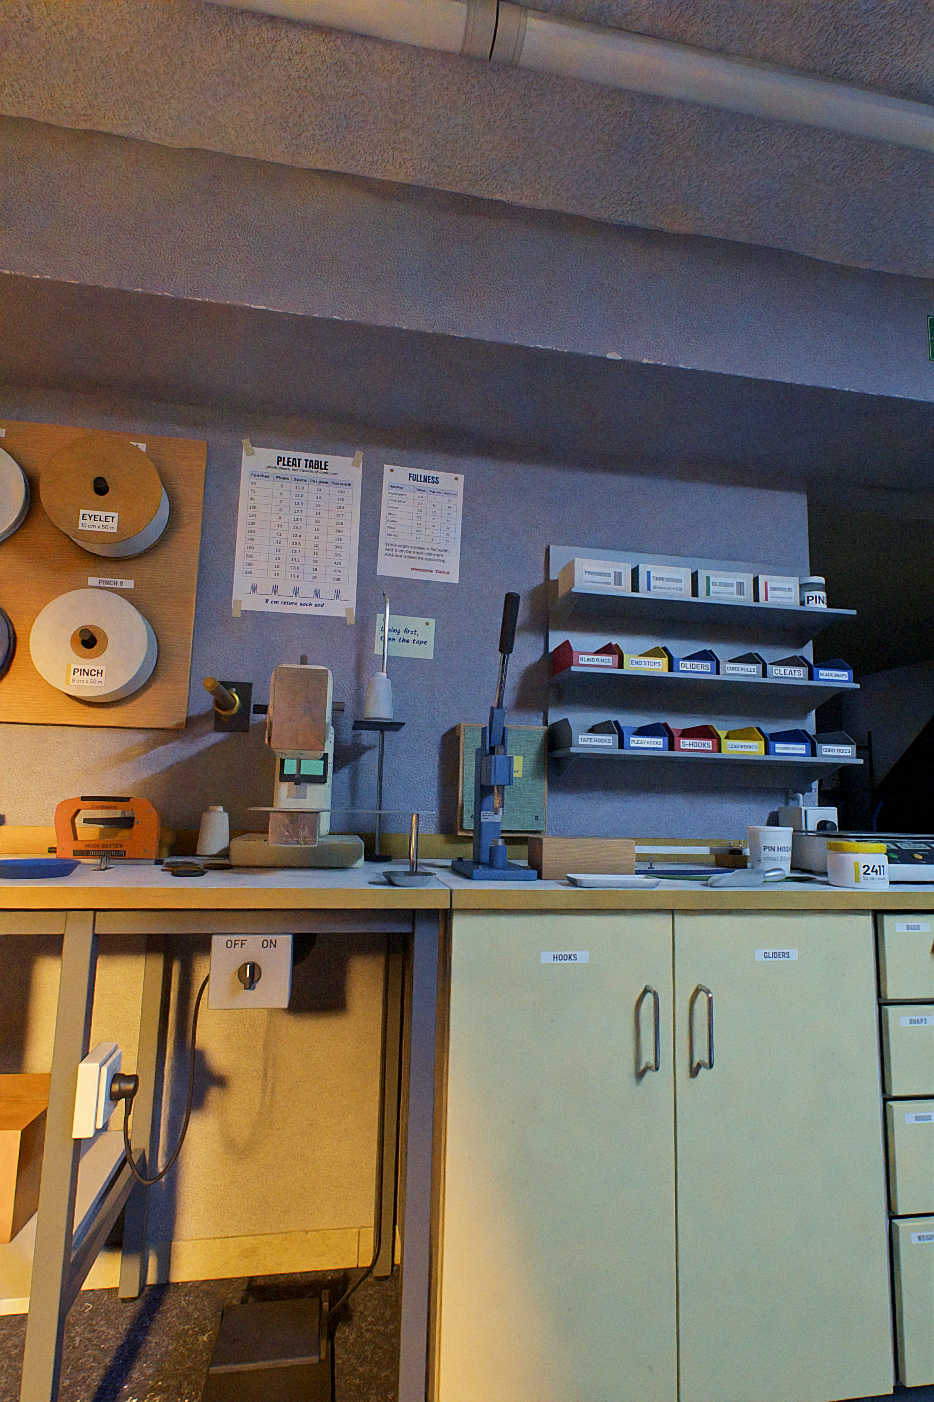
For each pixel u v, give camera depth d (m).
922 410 1.769
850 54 1.268
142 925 1.115
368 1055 1.718
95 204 1.428
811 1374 1.183
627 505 2.019
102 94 1.375
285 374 1.688
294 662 1.802
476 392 1.742
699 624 1.991
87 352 1.624
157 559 1.745
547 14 1.210
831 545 3.578
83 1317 1.466
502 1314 1.111
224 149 1.485
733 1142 1.208
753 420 1.834
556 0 1.195
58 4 1.221
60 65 1.323
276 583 1.817
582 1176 1.158
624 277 1.622
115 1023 1.631
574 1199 1.151
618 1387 1.128
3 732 1.665
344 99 1.373
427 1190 1.133
